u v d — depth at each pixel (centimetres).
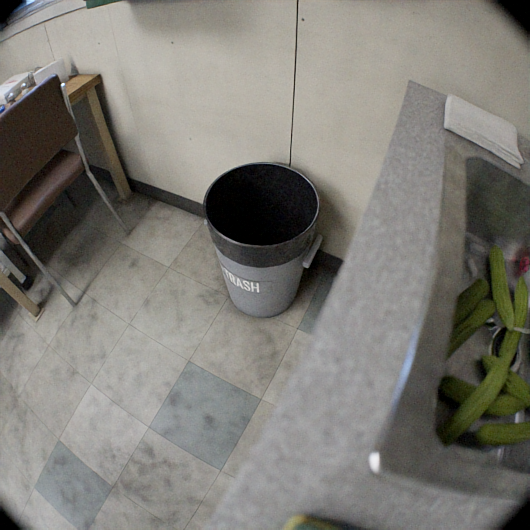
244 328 124.6
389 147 42.2
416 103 50.8
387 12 49.5
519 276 49.8
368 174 90.8
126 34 82.4
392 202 36.2
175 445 99.9
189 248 144.9
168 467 95.2
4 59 114.4
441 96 54.1
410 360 25.8
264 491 20.7
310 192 97.4
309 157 97.0
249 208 116.3
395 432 22.5
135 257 142.7
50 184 102.4
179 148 121.8
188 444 100.4
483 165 43.6
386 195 36.8
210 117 101.6
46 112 78.2
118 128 128.1
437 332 27.2
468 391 36.4
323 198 108.1
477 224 52.5
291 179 102.1
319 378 25.8
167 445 99.8
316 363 26.5
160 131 118.2
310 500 20.1
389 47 56.8
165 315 127.5
